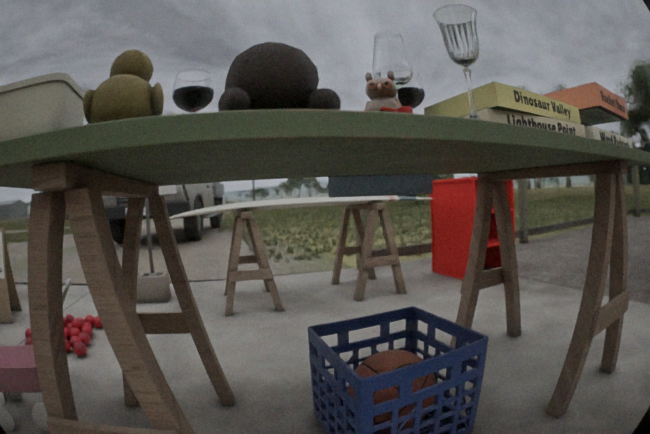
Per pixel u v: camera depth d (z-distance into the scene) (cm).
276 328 176.6
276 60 42.8
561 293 173.2
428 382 76.5
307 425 89.1
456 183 250.1
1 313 135.8
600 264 68.2
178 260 96.2
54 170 34.5
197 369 126.0
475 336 76.4
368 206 231.2
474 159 72.4
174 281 95.8
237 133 37.9
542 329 131.2
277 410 98.0
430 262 322.6
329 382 78.0
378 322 100.4
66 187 35.6
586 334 67.3
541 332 128.4
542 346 114.8
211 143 38.3
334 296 233.8
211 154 47.0
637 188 470.1
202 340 97.9
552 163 83.2
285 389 112.2
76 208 38.1
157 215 94.3
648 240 255.6
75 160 36.6
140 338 43.1
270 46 43.9
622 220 70.5
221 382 99.3
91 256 38.7
